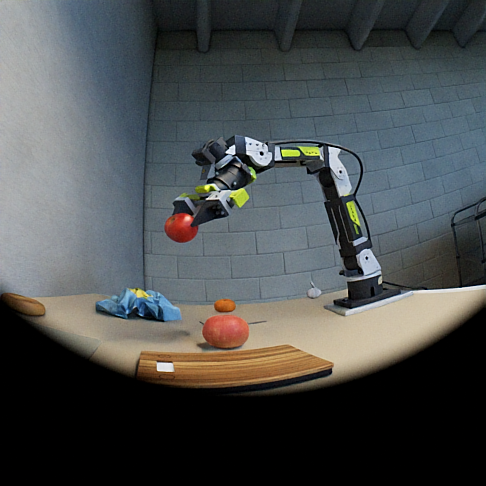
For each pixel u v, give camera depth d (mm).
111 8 1825
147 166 2517
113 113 1808
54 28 1081
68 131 1156
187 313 703
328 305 634
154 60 3217
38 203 806
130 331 414
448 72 3355
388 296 541
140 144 2445
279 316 625
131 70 2304
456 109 3028
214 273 1978
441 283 1805
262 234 2218
